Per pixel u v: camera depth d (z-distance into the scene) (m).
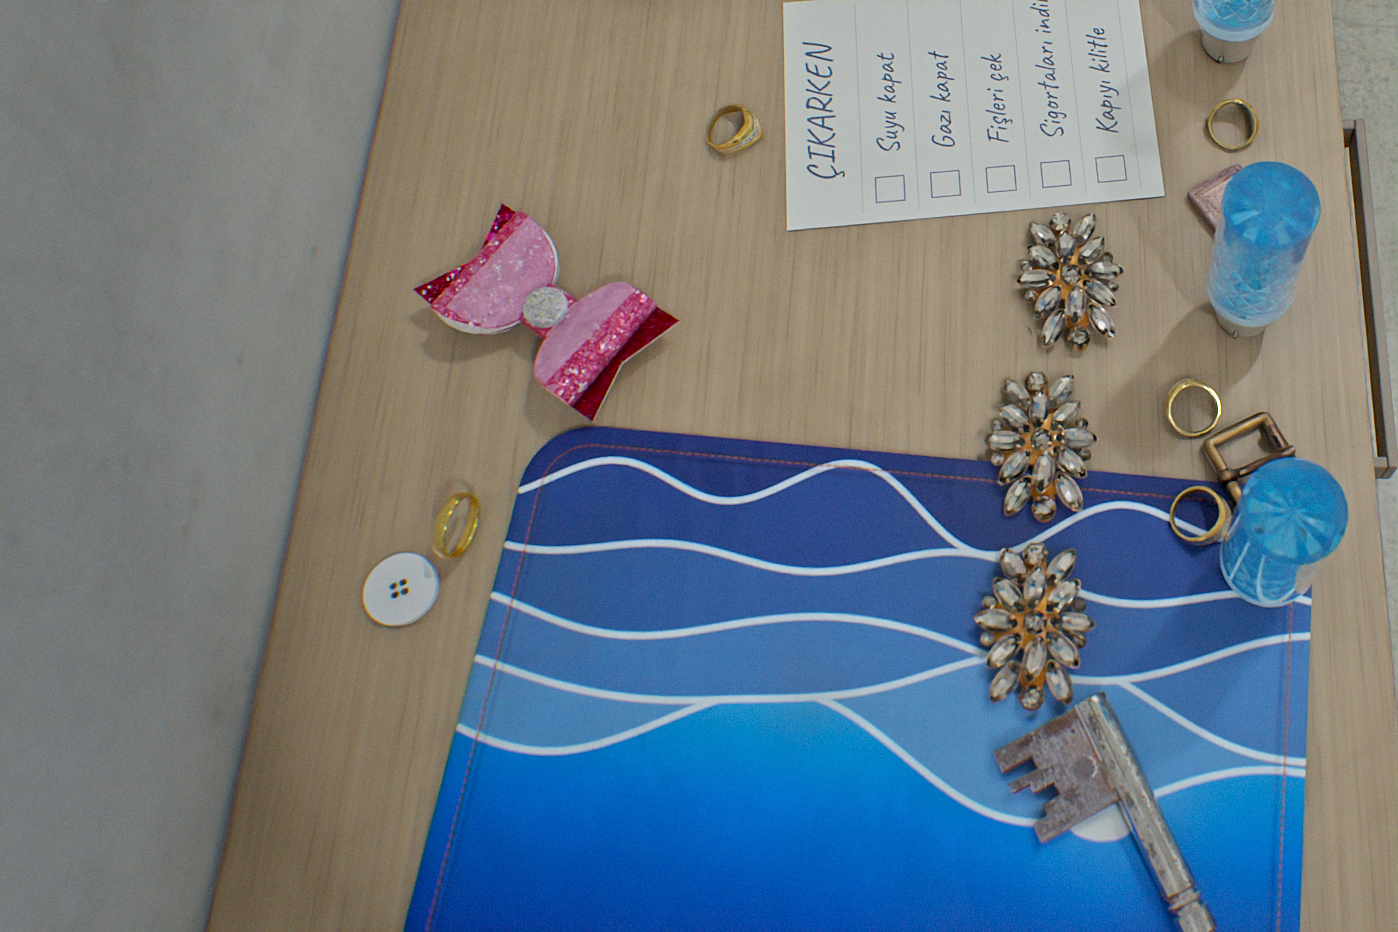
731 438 0.513
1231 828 0.464
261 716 0.476
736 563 0.495
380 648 0.485
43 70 0.390
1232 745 0.474
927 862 0.458
